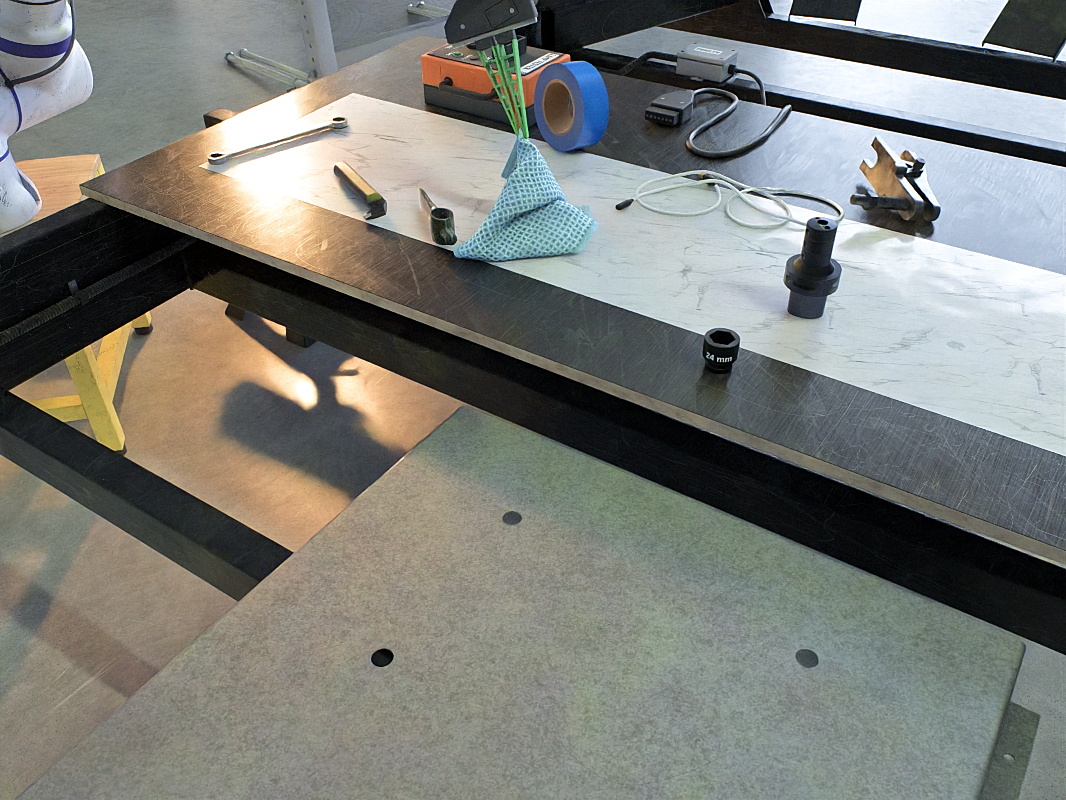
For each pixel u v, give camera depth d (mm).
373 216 1327
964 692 783
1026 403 986
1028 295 1147
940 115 3038
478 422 1067
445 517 950
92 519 1684
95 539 1645
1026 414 972
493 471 1002
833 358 1053
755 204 1334
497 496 973
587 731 759
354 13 3997
